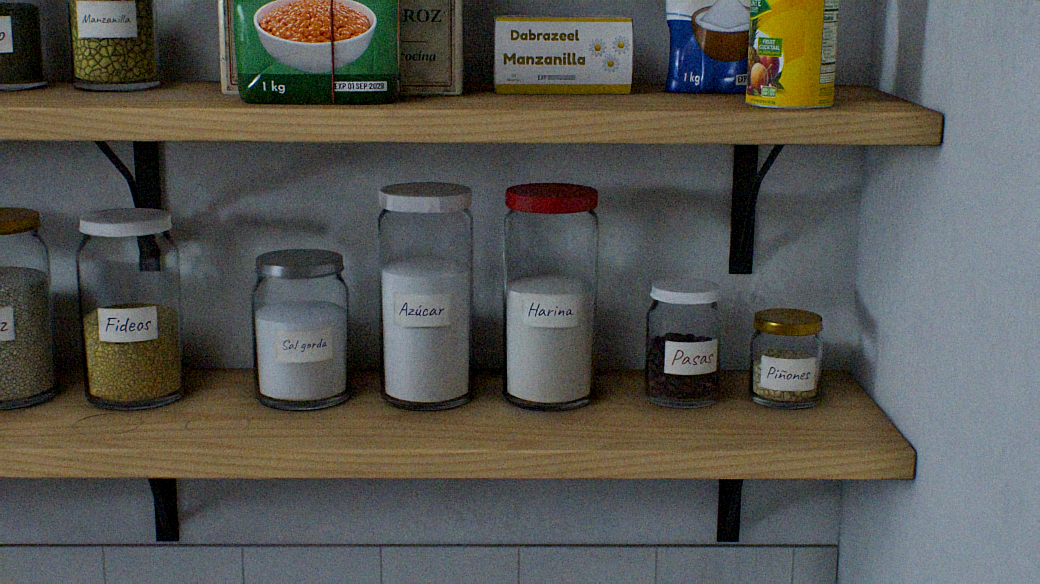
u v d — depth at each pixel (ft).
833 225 4.769
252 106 3.884
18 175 4.685
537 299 4.316
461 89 4.190
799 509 5.017
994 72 3.493
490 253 4.774
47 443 4.103
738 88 4.284
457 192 4.324
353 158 4.689
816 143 3.876
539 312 4.325
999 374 3.451
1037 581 3.206
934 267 3.961
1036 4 3.224
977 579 3.602
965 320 3.700
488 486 4.978
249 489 4.967
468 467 4.088
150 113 3.827
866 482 4.672
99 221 4.291
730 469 4.102
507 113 3.842
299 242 4.755
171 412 4.383
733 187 4.716
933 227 3.971
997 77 3.472
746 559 5.032
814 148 4.704
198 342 4.834
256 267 4.382
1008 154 3.396
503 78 4.236
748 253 4.771
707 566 5.036
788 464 4.101
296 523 5.000
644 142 3.868
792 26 3.874
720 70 4.284
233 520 4.994
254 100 3.930
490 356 4.862
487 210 4.738
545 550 5.012
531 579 5.038
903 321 4.258
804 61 3.895
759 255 4.790
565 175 4.713
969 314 3.669
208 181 4.700
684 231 4.766
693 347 4.391
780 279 4.812
